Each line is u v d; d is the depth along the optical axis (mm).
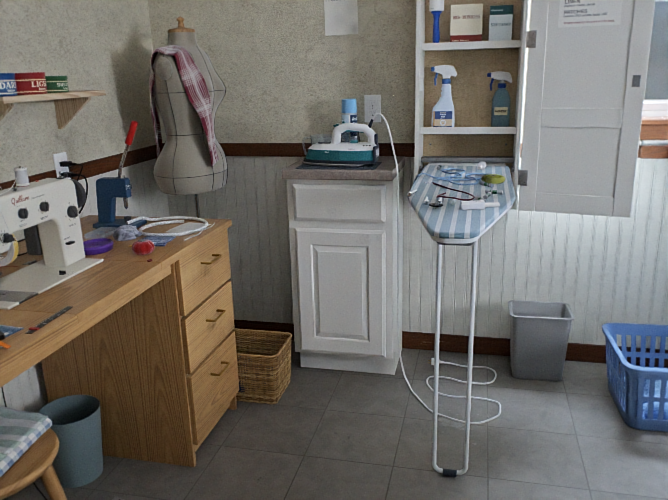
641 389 2168
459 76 2533
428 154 2650
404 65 2578
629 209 2250
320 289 2544
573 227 2605
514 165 2421
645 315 2639
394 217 2474
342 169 2371
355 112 2581
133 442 2123
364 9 2552
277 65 2700
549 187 2353
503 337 2811
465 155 2616
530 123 2316
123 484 2017
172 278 1904
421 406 2428
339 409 2423
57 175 2205
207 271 2088
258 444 2212
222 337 2236
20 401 2078
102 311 1557
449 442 2192
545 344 2541
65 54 2228
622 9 2098
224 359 2262
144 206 2796
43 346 1349
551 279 2688
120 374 2054
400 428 2285
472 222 1588
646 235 2548
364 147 2370
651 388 2160
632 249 2576
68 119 2182
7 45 1956
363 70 2622
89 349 2054
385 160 2567
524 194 2395
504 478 1994
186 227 2137
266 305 3044
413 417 2354
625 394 2229
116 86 2545
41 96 1877
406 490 1951
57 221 1678
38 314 1398
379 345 2552
